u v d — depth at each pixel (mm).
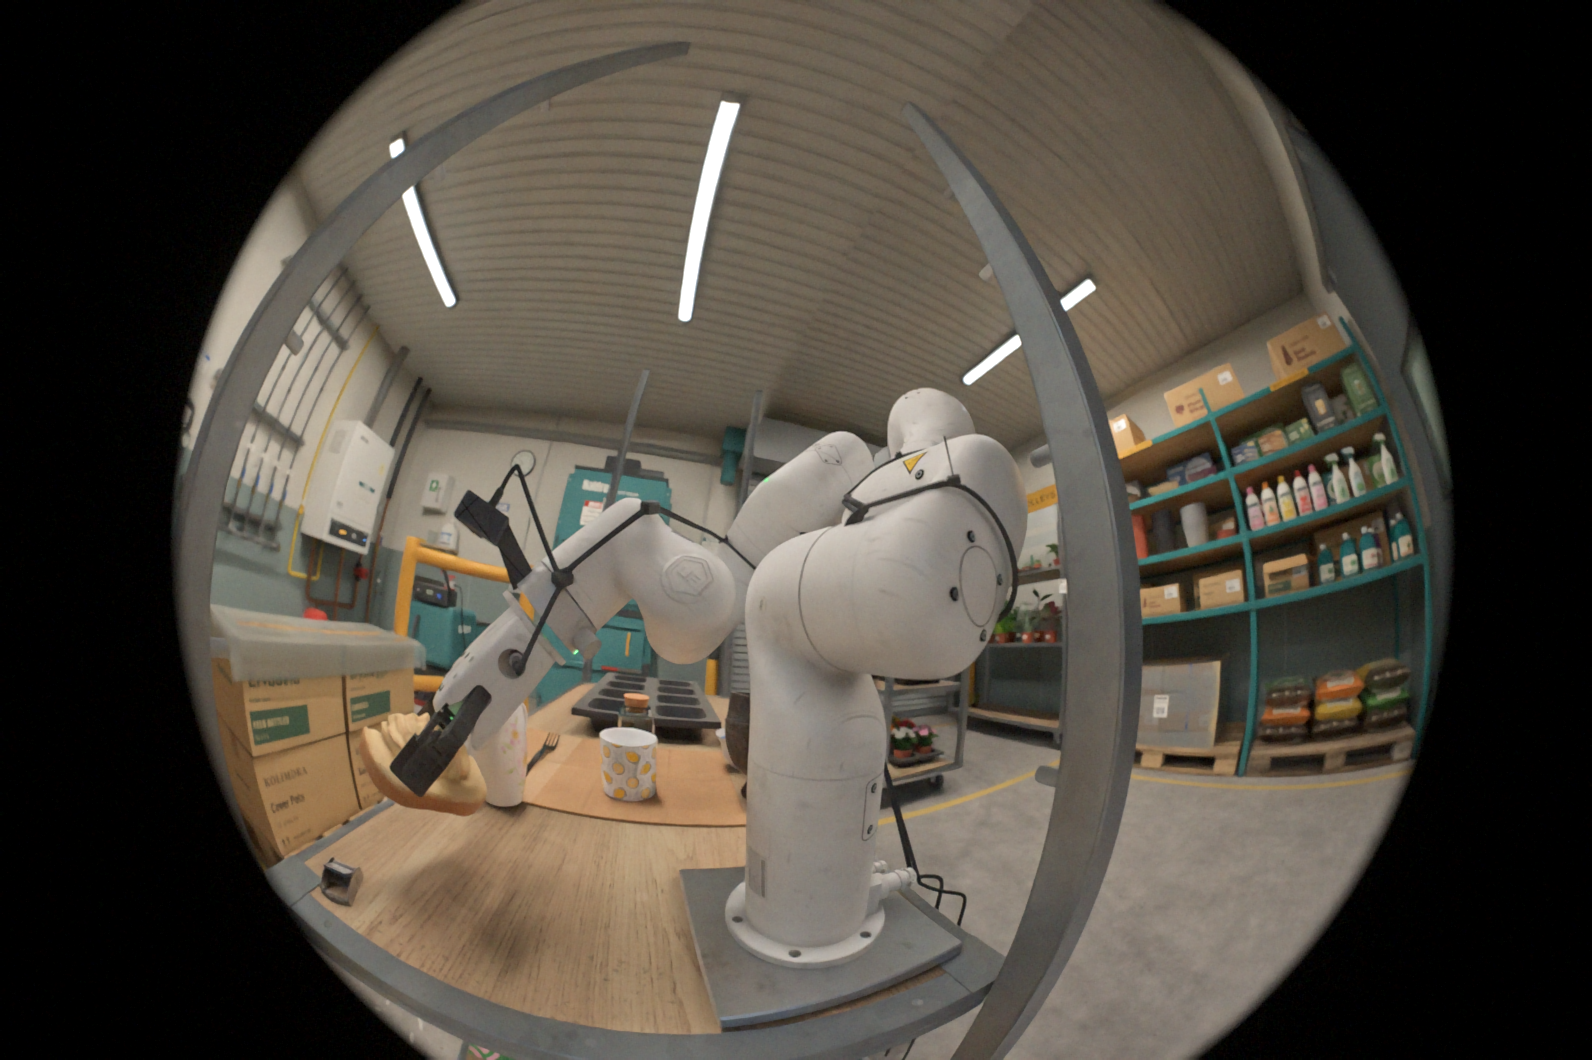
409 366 1825
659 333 2185
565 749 476
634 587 249
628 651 2470
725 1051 56
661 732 671
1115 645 133
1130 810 990
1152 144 482
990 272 251
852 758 192
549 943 102
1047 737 2477
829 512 375
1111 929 379
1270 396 841
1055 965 81
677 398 2978
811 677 219
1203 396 1276
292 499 697
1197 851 479
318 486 947
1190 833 601
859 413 3604
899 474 266
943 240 1623
